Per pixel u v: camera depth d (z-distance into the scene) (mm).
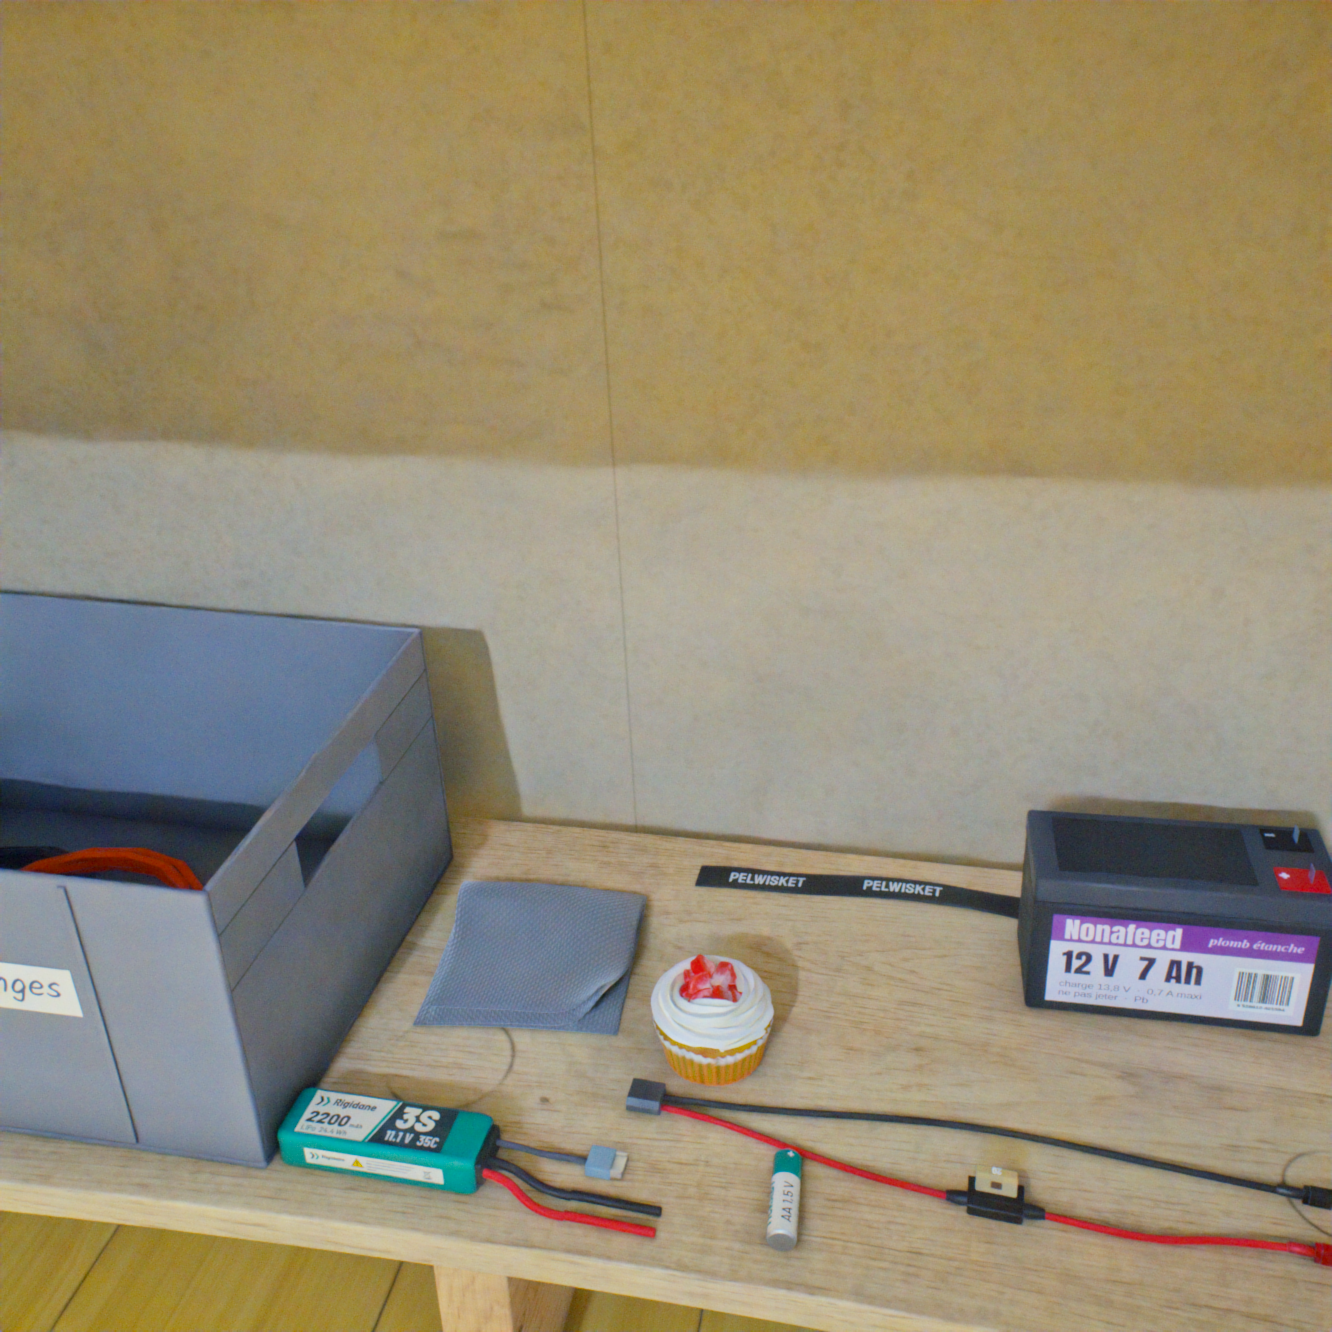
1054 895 787
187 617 921
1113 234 773
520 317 864
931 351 822
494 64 796
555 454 903
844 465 866
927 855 997
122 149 867
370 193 846
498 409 897
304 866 967
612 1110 777
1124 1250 696
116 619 936
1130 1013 820
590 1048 817
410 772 887
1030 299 797
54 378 954
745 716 971
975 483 855
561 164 814
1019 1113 766
